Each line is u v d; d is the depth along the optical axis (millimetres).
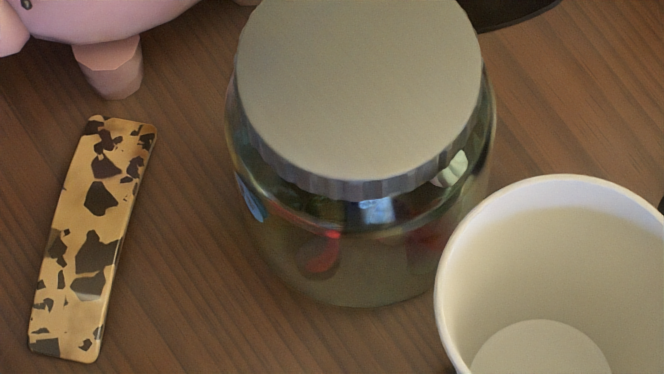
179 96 688
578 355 638
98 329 645
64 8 624
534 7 692
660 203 637
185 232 667
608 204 558
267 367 647
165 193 673
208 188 673
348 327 651
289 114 559
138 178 662
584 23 694
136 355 650
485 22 689
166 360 649
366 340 649
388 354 647
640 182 669
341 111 559
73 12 626
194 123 683
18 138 683
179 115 685
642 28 692
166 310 656
